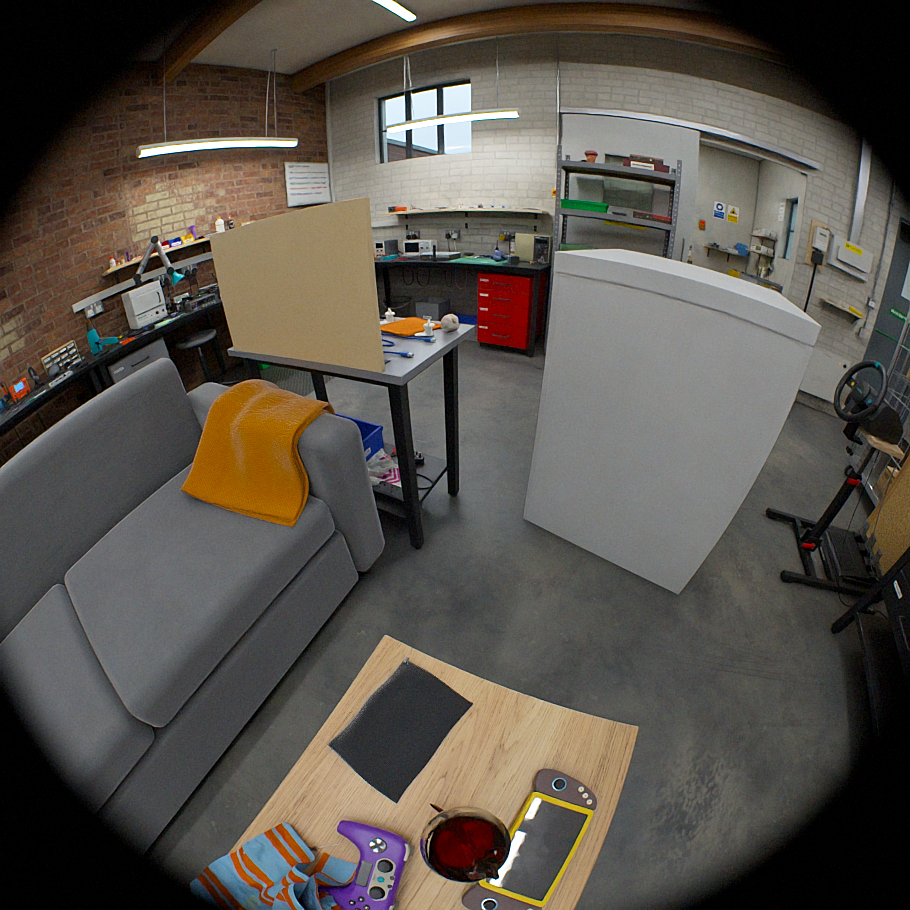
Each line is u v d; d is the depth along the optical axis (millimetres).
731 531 1309
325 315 831
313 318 854
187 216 1987
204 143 1512
